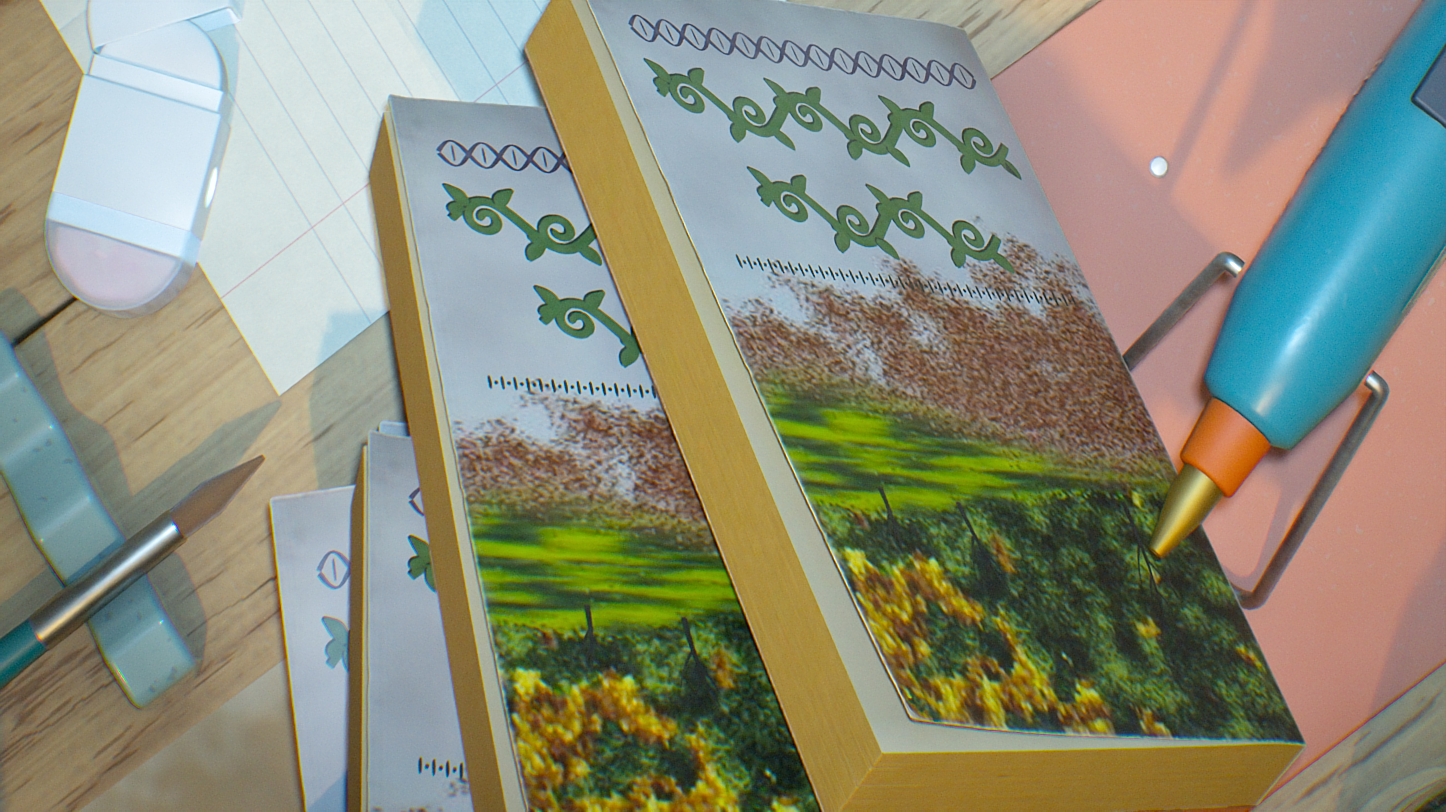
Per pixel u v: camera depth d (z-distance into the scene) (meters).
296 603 0.749
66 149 0.799
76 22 0.820
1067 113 0.819
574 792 0.652
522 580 0.683
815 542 0.675
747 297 0.702
